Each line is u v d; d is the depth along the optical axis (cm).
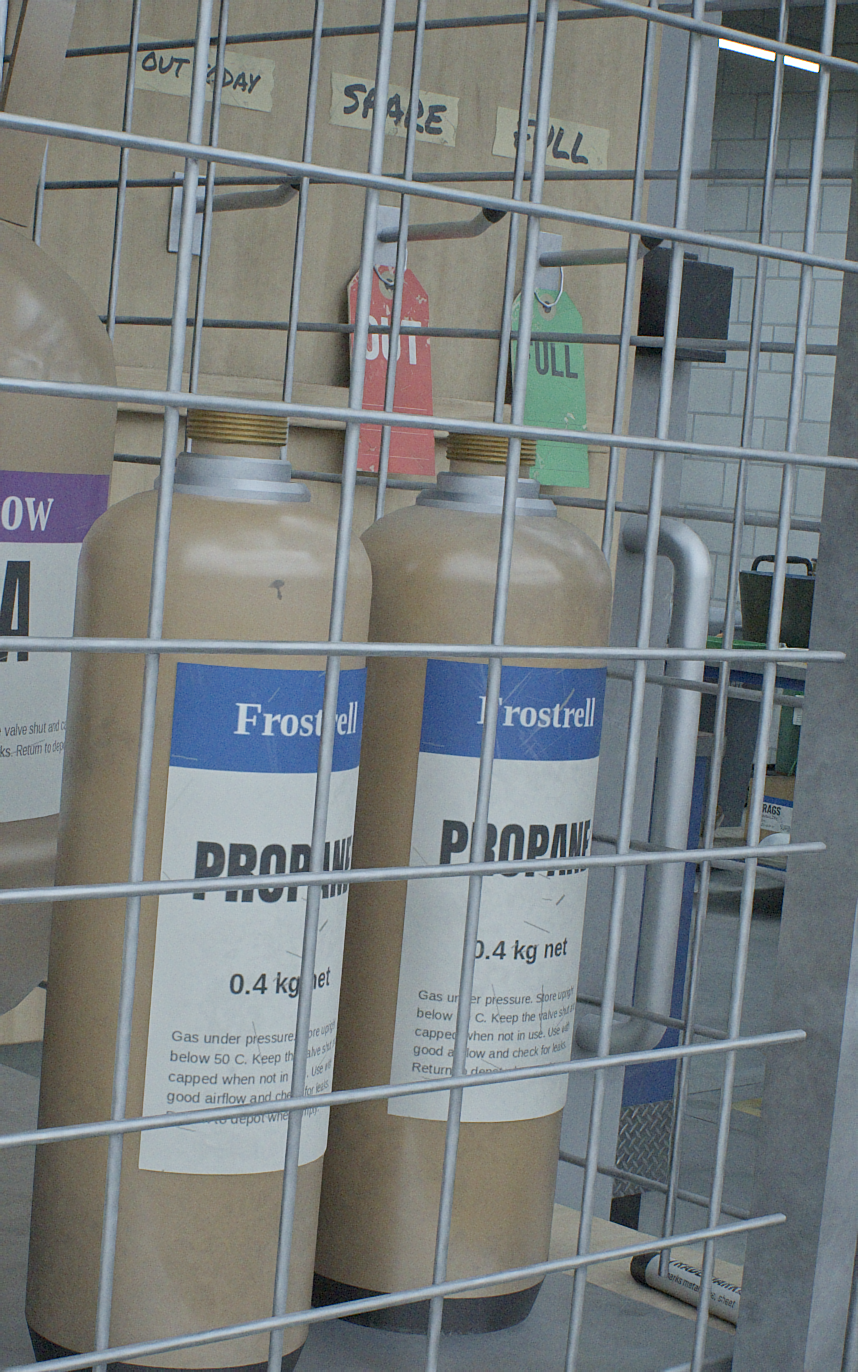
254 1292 68.1
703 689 81.3
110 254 122.1
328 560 66.7
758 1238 74.5
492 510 74.6
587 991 167.2
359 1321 75.9
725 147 1199.1
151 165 122.9
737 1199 518.0
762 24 1182.9
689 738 161.4
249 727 66.0
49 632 85.5
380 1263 75.2
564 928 75.6
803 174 78.3
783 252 68.0
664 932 162.4
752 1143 563.0
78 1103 67.9
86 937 67.5
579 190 141.5
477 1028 74.4
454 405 135.6
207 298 126.1
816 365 1164.9
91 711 67.3
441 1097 74.5
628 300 82.8
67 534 85.8
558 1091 76.6
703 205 165.0
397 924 74.4
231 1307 67.8
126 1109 67.1
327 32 92.9
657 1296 134.9
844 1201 73.5
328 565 66.7
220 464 67.5
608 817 166.4
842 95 1152.3
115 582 66.6
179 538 65.9
